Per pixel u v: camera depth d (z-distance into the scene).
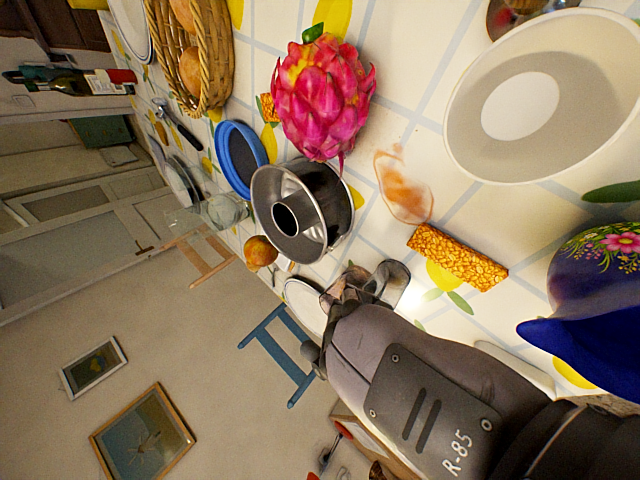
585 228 0.177
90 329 1.433
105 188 3.386
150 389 1.301
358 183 0.309
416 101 0.213
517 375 0.064
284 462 1.256
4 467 0.929
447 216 0.250
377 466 1.146
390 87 0.221
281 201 0.323
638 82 0.076
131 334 1.486
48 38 0.998
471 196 0.223
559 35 0.094
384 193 0.289
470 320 0.301
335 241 0.339
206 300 1.805
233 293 1.914
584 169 0.161
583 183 0.165
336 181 0.314
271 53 0.292
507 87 0.163
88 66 1.411
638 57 0.073
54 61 1.250
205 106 0.362
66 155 3.268
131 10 0.450
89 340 1.390
